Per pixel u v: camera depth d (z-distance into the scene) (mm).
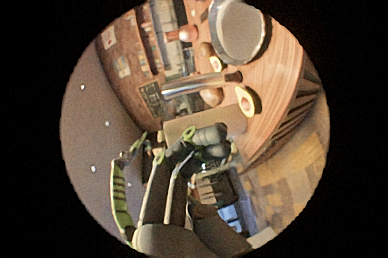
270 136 220
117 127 2006
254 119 260
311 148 396
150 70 1819
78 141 667
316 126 323
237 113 306
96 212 395
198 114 321
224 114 305
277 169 993
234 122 301
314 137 357
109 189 1045
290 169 717
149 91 2374
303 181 432
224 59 257
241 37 152
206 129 66
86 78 795
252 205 1786
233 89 327
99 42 649
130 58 1518
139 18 743
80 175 499
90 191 560
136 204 1574
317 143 310
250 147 318
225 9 103
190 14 298
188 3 204
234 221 2382
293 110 245
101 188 855
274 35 65
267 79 156
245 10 62
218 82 244
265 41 98
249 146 324
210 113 313
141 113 2855
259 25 75
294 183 588
